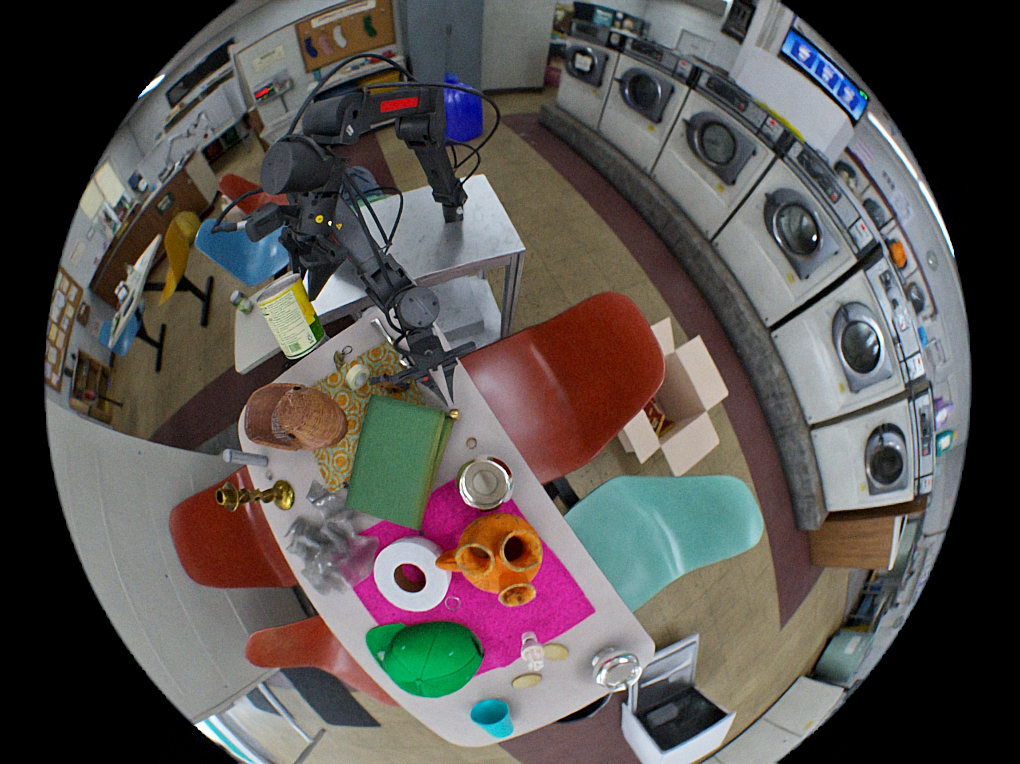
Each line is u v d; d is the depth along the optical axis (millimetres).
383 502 468
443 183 579
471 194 805
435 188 608
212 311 1413
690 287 1661
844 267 642
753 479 1305
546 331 890
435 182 579
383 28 1080
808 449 1131
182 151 1387
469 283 1251
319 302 666
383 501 468
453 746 705
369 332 633
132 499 241
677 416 1285
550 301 1537
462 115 1723
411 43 1276
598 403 812
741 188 1057
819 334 955
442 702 380
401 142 2005
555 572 505
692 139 1123
